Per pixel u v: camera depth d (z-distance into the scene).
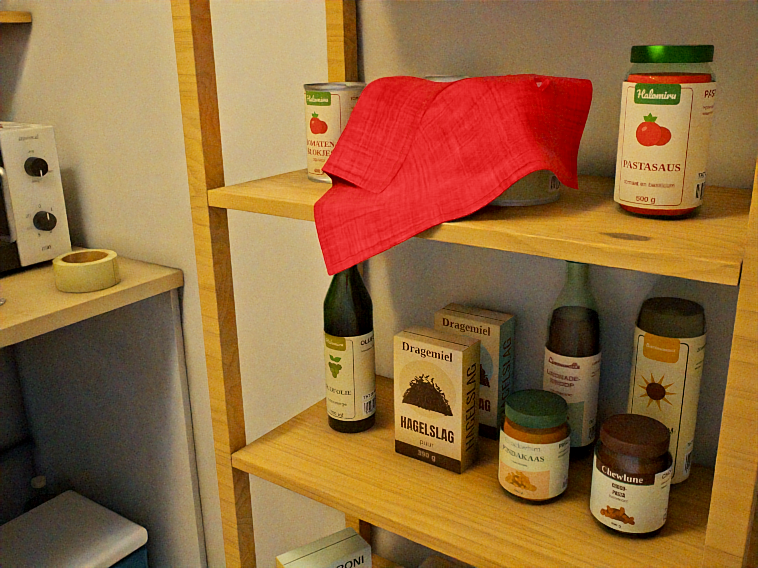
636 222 0.677
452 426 0.896
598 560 0.758
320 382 1.269
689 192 0.673
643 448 0.755
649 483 0.763
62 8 1.397
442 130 0.751
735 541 0.611
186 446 1.507
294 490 0.911
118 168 1.428
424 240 1.072
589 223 0.676
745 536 0.605
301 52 1.108
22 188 1.361
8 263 1.362
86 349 1.625
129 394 1.576
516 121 0.697
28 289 1.302
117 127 1.397
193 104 0.834
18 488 1.885
